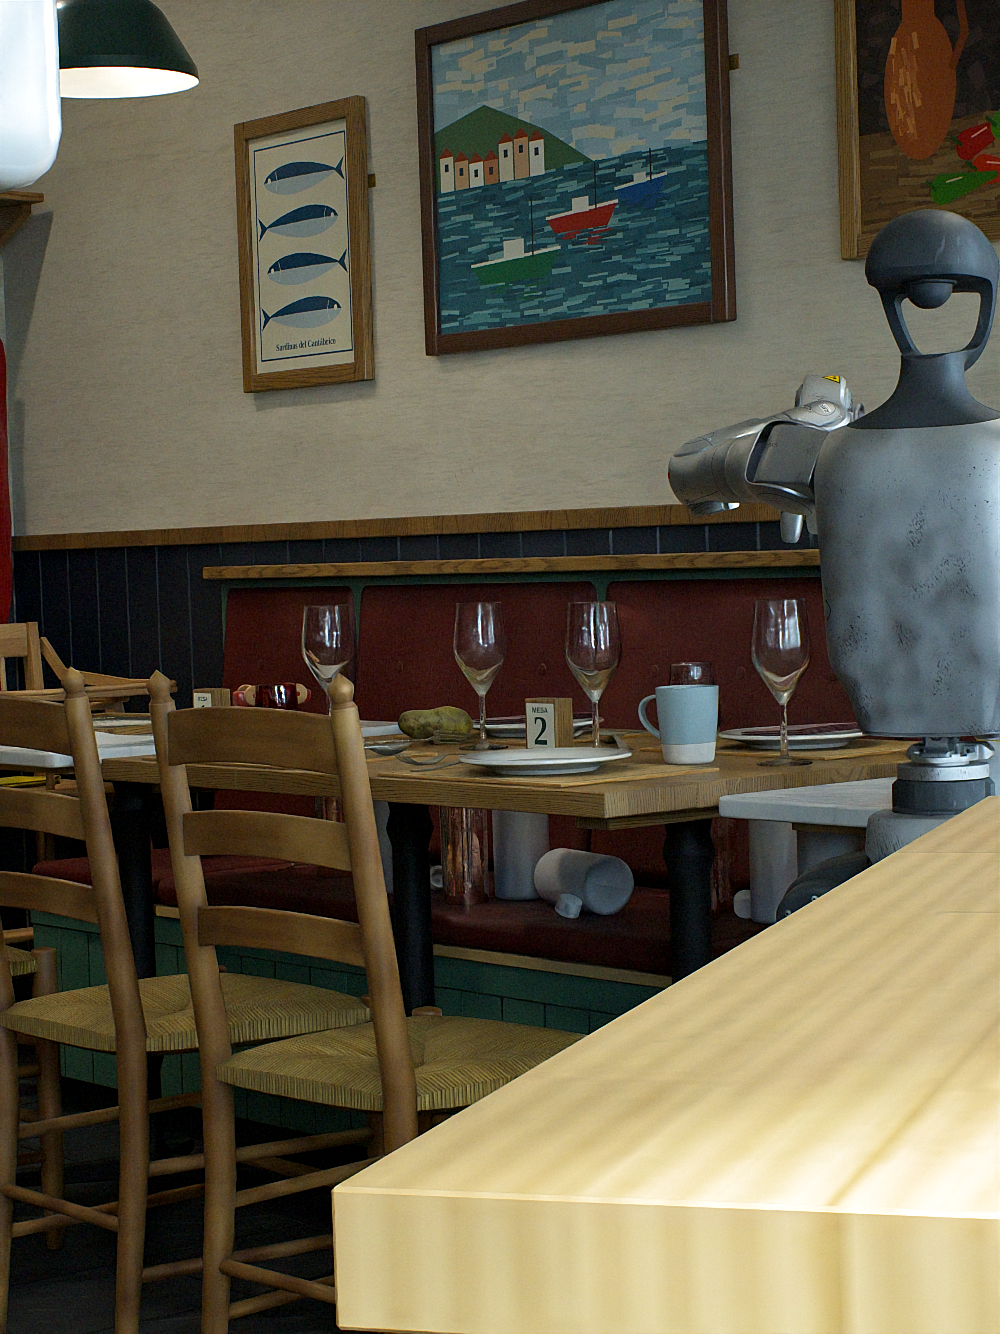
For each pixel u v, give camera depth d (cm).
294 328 550.5
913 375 266.5
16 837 639.5
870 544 265.1
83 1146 507.6
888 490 264.0
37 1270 419.7
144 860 462.7
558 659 487.5
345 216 536.0
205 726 322.5
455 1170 50.9
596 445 487.1
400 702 520.7
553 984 425.0
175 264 583.5
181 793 331.7
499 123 500.1
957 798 266.3
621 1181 49.6
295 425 554.3
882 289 271.7
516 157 497.1
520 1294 48.9
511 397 503.7
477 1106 56.7
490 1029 345.7
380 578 528.3
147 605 596.3
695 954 359.5
